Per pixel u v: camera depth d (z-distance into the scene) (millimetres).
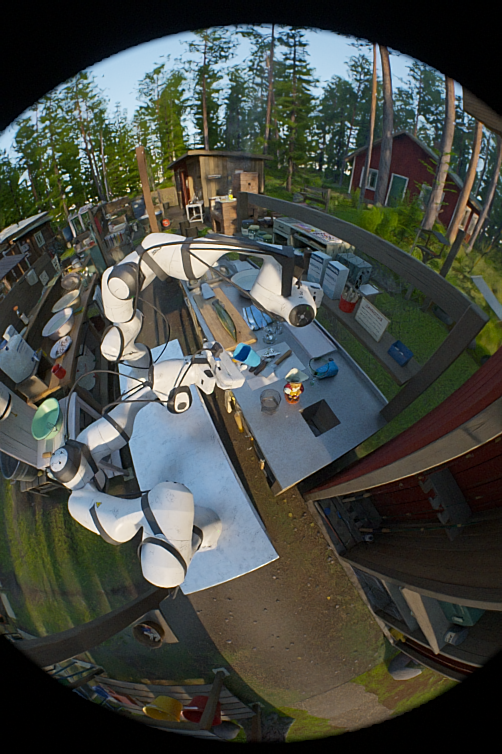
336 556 1139
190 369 589
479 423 210
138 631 448
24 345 827
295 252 432
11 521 916
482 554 280
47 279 1416
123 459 1560
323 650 675
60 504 1226
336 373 991
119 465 1417
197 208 6365
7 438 622
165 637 478
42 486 1147
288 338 1156
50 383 1045
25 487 952
